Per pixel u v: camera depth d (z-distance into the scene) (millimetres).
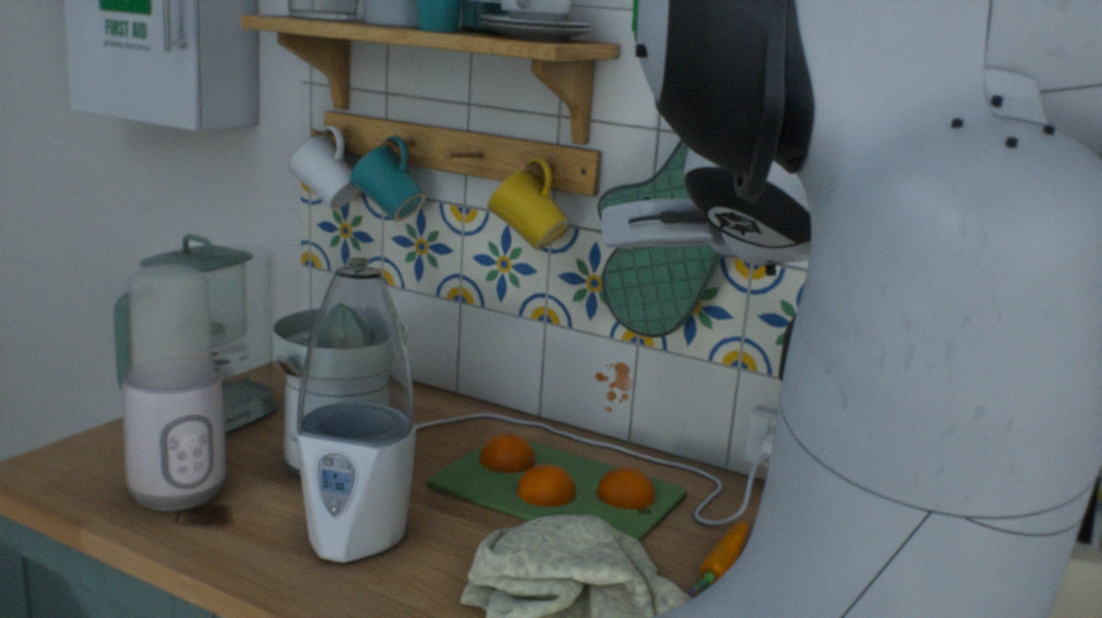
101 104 1718
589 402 1538
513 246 1539
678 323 1372
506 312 1571
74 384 2151
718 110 354
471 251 1577
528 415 1592
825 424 343
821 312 340
